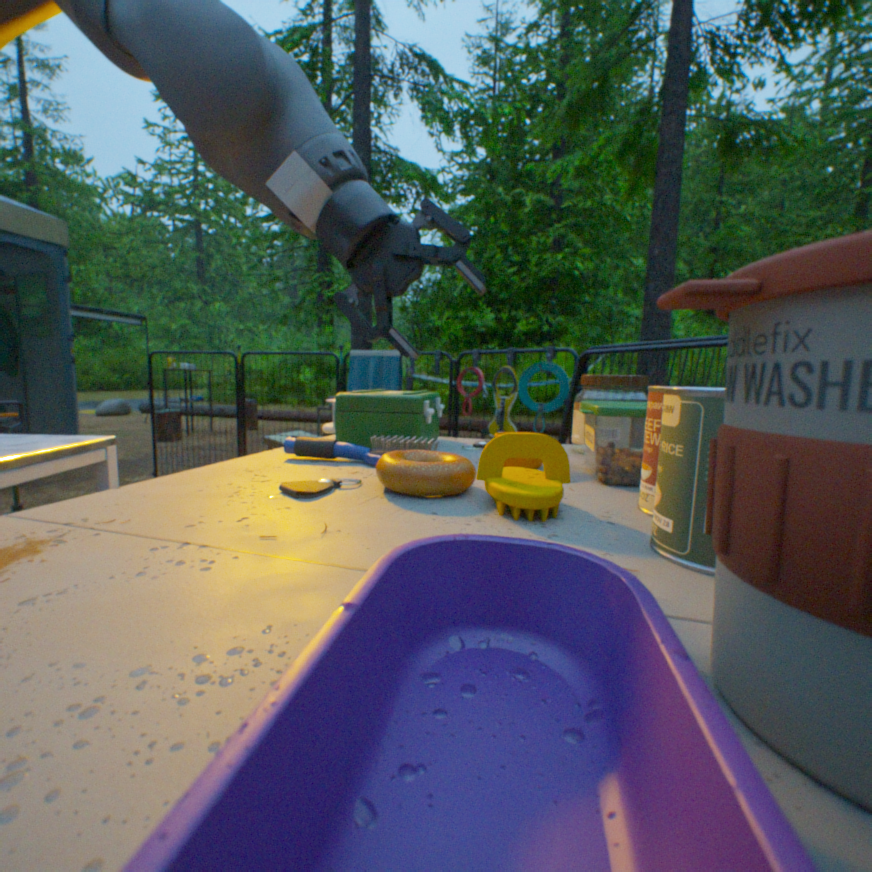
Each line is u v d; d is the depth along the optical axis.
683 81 4.896
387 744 0.128
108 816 0.111
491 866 0.098
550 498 0.344
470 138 5.848
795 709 0.127
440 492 0.406
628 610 0.145
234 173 0.422
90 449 0.721
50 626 0.192
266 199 0.429
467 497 0.420
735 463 0.143
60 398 4.172
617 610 0.152
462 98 5.304
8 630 0.189
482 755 0.127
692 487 0.264
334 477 0.491
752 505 0.135
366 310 6.214
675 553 0.275
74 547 0.279
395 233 0.429
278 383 9.118
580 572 0.172
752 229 9.986
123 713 0.144
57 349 4.364
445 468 0.407
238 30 0.354
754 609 0.138
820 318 0.115
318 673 0.105
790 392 0.124
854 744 0.116
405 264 0.432
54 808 0.112
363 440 0.645
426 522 0.344
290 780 0.089
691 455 0.263
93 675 0.162
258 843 0.078
